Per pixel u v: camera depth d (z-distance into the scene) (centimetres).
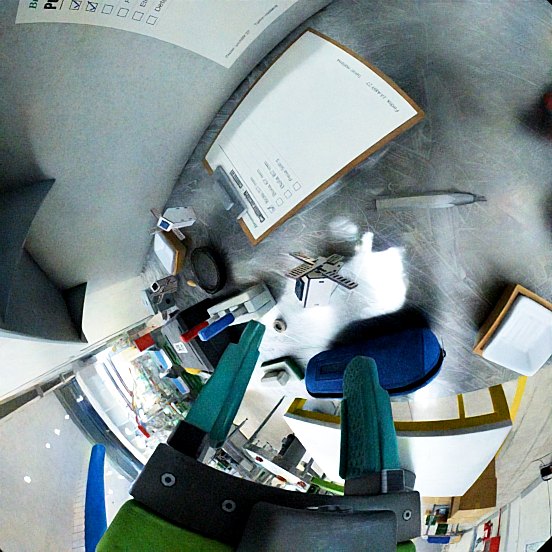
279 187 25.6
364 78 13.4
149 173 32.5
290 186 24.5
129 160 25.9
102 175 24.4
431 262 17.3
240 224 32.6
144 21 5.9
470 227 13.3
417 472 21.2
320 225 24.4
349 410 8.4
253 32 13.0
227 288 41.8
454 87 8.1
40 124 8.1
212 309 38.5
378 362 17.8
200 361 39.3
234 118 25.4
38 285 24.3
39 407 437.0
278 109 21.0
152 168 31.7
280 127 21.9
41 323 19.9
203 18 8.7
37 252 24.7
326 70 15.1
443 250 16.0
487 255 12.6
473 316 15.0
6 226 9.9
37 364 114.9
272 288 33.5
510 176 8.2
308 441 41.2
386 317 22.7
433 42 6.1
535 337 7.6
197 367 43.2
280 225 28.2
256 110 22.8
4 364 43.8
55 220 23.4
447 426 18.0
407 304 20.4
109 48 6.7
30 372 121.0
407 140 14.4
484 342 12.1
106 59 7.8
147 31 7.4
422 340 15.9
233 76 20.3
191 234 43.8
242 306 31.3
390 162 16.6
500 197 9.9
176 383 272.7
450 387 18.2
